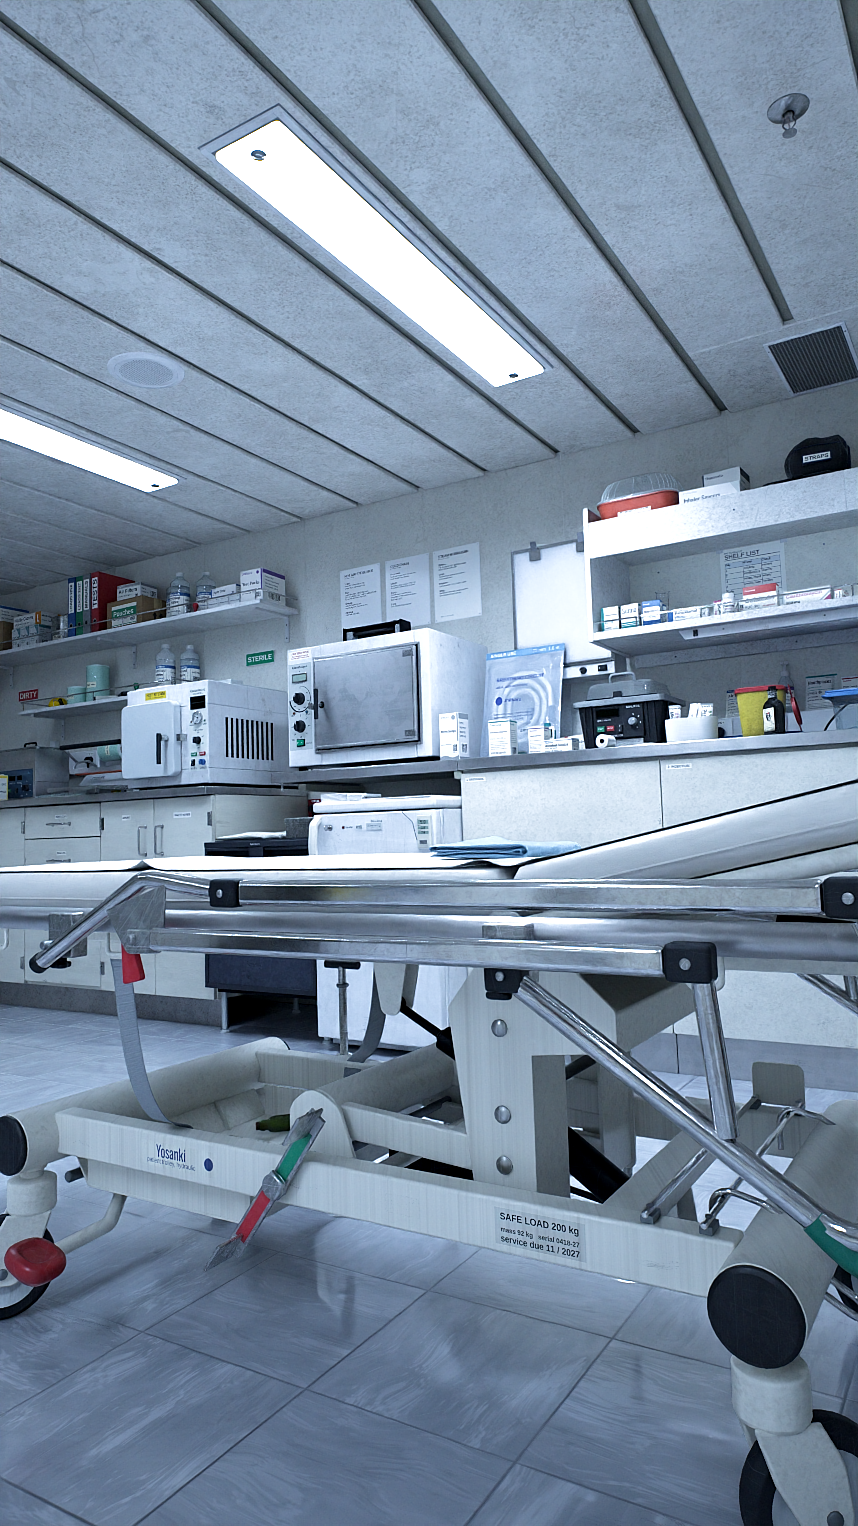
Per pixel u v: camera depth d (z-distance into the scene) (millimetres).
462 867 1138
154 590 4616
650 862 967
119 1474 1088
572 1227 1041
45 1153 1466
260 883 1128
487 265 2393
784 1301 867
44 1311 1474
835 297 2588
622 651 3326
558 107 1877
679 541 2982
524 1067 1168
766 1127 1379
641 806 2845
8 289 2432
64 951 1310
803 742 2602
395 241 2249
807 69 1801
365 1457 1104
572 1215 1043
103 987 3944
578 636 3425
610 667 3350
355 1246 1673
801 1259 925
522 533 3699
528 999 936
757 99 1872
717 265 2423
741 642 3221
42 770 4581
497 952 927
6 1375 1299
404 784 3921
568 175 2073
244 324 2632
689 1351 1306
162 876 1210
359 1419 1177
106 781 4581
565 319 2657
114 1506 1036
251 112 1865
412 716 3293
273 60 1742
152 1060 3150
